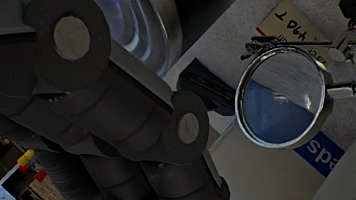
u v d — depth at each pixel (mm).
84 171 130
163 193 100
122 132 85
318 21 383
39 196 4244
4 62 62
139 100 83
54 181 131
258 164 496
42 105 95
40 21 67
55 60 69
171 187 98
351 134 480
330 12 365
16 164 4283
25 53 64
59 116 98
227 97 590
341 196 396
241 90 293
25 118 96
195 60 606
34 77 67
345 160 454
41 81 68
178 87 616
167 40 124
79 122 82
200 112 98
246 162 495
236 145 500
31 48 65
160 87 89
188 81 590
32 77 67
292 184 495
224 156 494
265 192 488
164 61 142
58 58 70
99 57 76
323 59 392
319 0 363
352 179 404
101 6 144
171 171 96
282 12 389
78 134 103
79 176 130
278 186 492
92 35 75
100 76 76
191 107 95
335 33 379
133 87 82
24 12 65
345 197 387
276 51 278
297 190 493
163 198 102
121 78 80
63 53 70
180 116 93
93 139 104
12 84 65
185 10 124
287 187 493
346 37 269
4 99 66
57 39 69
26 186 4247
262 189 488
